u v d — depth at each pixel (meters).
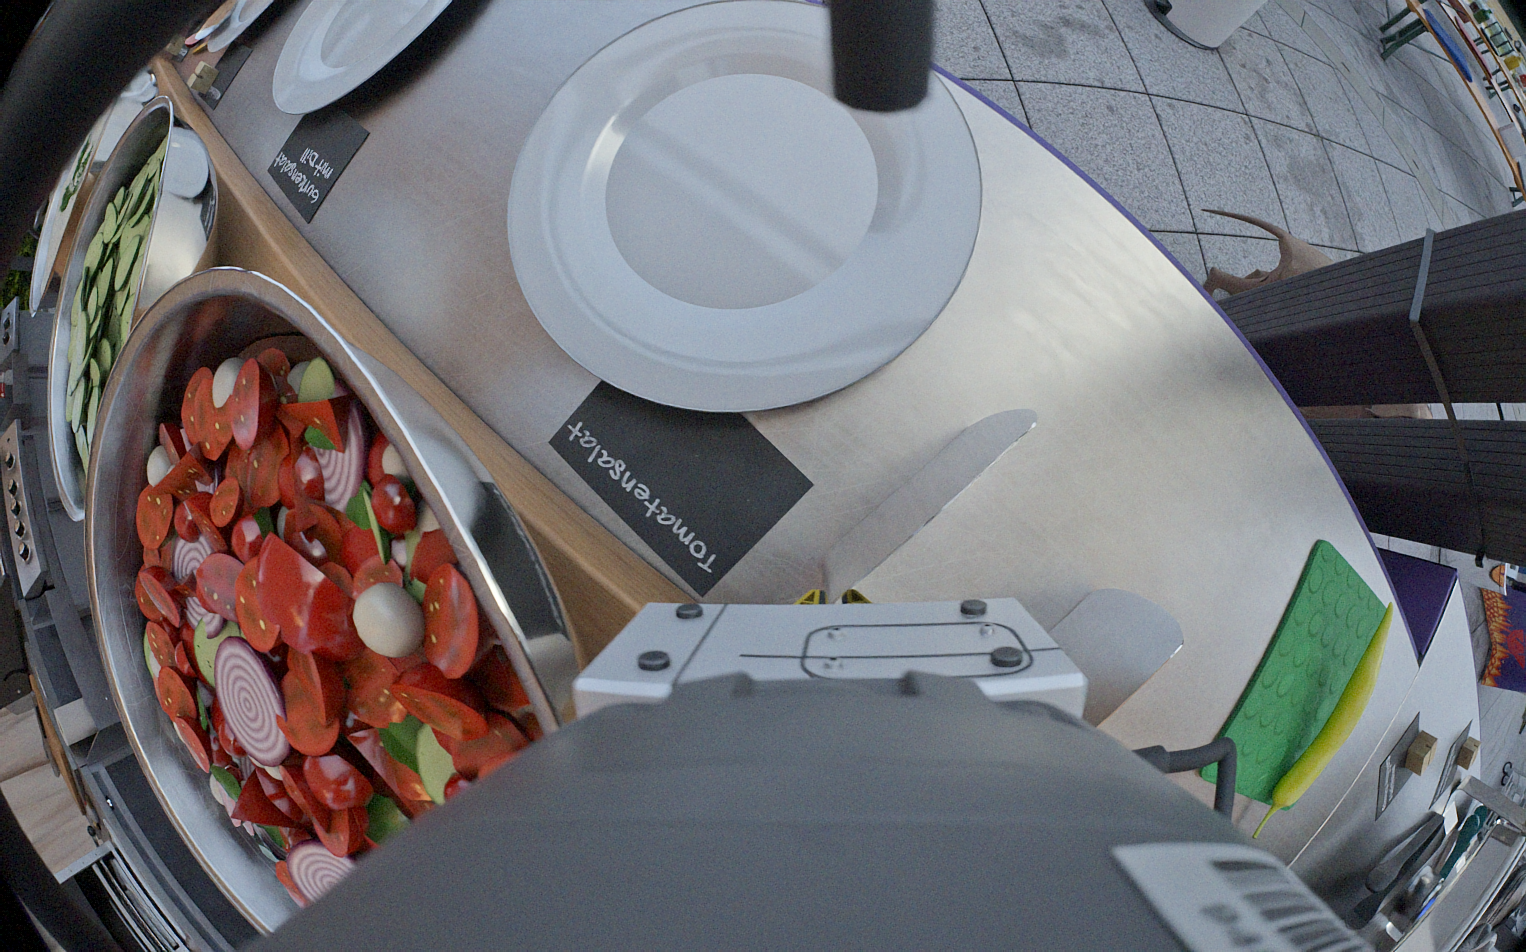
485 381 0.272
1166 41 1.011
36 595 0.516
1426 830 0.243
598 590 0.225
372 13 0.253
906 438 0.264
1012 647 0.095
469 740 0.149
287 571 0.128
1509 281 0.089
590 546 0.241
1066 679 0.085
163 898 0.423
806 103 0.248
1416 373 0.215
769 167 0.252
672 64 0.243
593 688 0.091
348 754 0.152
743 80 0.249
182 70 0.271
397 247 0.270
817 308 0.249
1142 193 1.063
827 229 0.253
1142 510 0.259
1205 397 0.253
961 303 0.258
